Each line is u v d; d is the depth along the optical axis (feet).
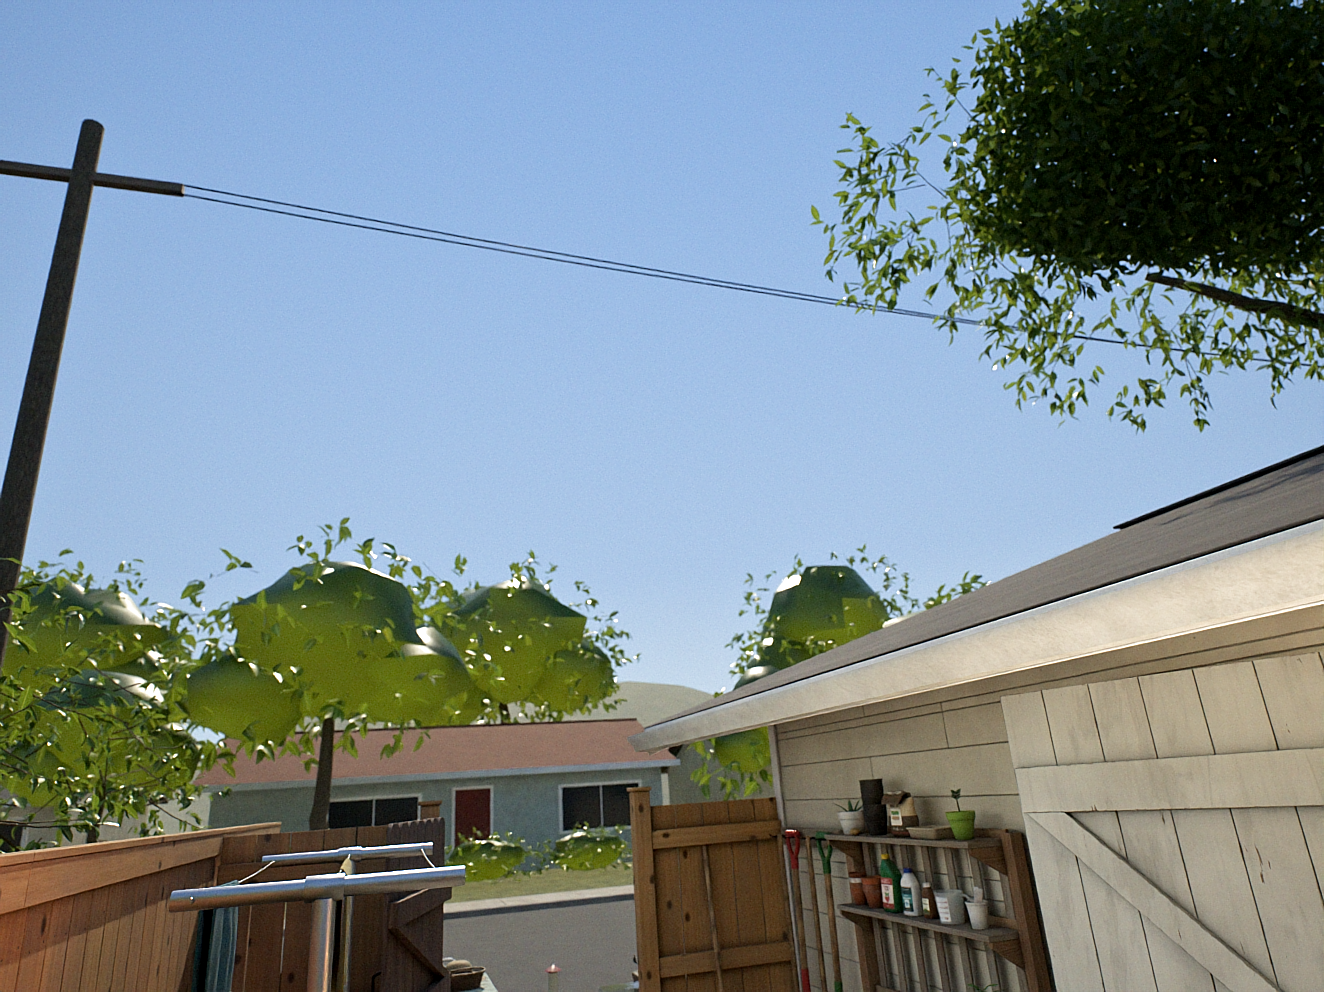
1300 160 19.445
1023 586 10.593
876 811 11.618
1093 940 7.174
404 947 10.995
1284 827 6.239
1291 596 4.420
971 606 10.885
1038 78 19.324
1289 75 19.066
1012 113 22.005
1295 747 6.261
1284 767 6.242
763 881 14.937
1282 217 20.257
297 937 12.642
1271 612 4.724
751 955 14.332
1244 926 6.340
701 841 14.737
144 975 9.083
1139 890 6.894
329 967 5.841
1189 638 7.660
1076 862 7.383
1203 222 20.586
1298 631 6.742
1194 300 29.675
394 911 10.386
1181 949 6.644
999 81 20.481
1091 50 18.000
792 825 14.968
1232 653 7.261
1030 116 20.505
